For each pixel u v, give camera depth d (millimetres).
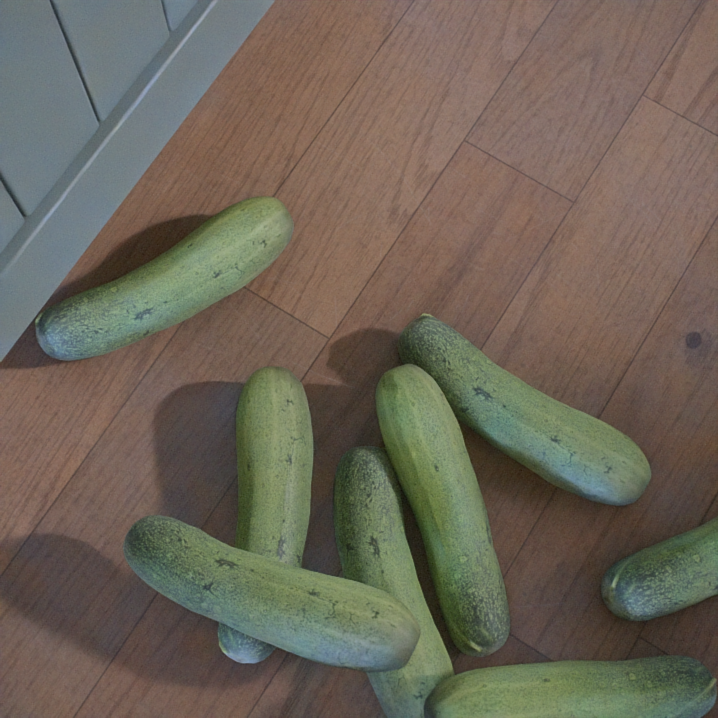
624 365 767
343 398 759
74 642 713
